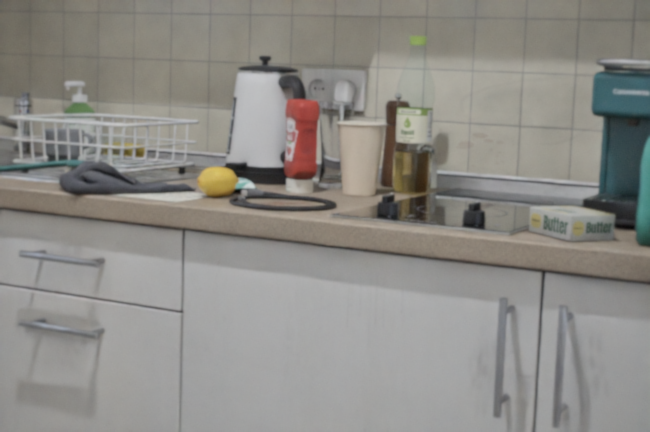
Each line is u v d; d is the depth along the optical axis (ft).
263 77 7.318
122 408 6.553
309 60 7.909
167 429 6.421
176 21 8.379
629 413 5.212
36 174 7.573
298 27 7.924
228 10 8.168
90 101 8.810
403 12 7.556
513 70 7.251
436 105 7.512
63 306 6.681
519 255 5.313
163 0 8.413
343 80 7.695
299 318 5.960
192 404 6.325
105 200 6.385
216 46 8.243
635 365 5.179
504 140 7.323
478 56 7.349
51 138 7.460
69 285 6.645
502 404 5.490
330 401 5.922
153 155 8.561
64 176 6.519
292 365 6.007
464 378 5.567
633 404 5.200
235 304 6.133
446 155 7.514
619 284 5.177
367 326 5.782
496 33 7.279
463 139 7.449
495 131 7.345
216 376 6.234
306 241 5.824
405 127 6.970
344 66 7.791
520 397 5.445
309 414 5.988
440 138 7.522
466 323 5.535
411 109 6.942
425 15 7.487
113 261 6.482
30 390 6.861
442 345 5.604
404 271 5.659
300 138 6.816
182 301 6.308
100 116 8.216
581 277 5.254
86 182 6.527
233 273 6.120
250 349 6.117
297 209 6.046
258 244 6.031
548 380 5.373
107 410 6.605
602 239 5.371
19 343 6.865
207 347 6.243
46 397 6.808
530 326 5.388
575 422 5.333
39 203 6.606
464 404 5.580
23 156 8.636
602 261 5.137
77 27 8.799
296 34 7.936
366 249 5.680
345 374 5.867
